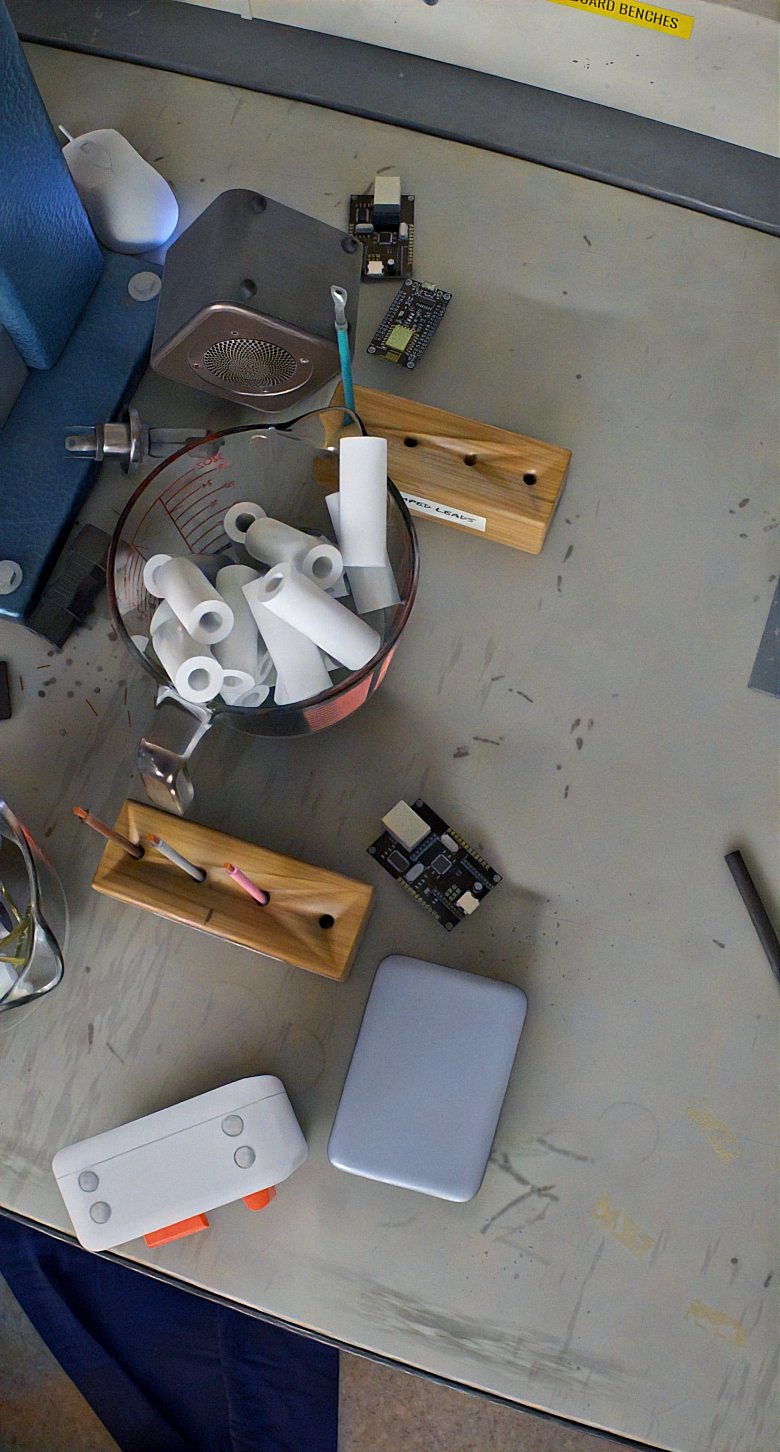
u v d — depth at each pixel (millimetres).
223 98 790
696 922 658
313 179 772
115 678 696
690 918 658
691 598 700
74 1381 1428
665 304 745
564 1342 609
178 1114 541
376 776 680
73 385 721
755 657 691
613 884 663
